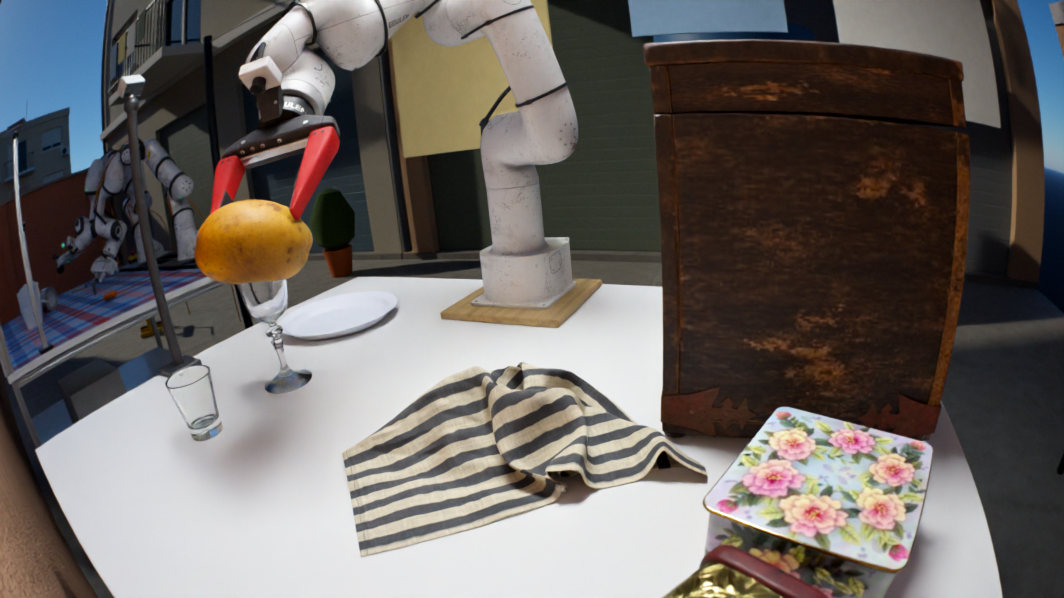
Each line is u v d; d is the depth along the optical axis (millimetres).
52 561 474
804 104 306
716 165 342
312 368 651
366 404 546
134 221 2175
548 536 338
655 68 337
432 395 444
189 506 369
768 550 234
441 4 589
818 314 350
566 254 808
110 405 568
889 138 284
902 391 340
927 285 306
